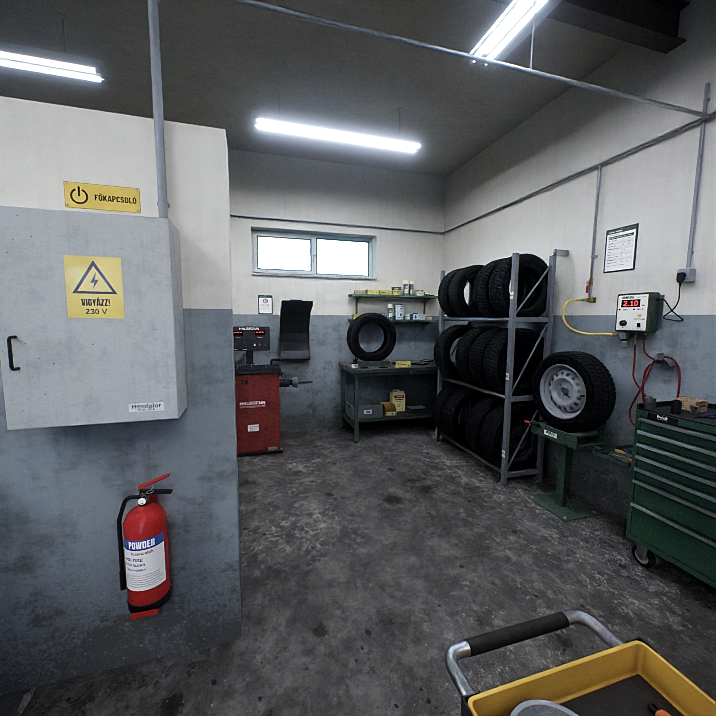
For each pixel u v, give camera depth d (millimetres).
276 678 1446
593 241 2762
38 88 3026
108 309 1180
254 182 4201
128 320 1200
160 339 1234
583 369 2479
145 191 1336
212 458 1506
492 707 589
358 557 2177
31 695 1374
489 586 1949
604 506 2775
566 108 3017
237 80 2907
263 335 4095
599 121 2738
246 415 3715
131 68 2775
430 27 2365
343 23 1431
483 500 2871
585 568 2096
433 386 5172
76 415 1186
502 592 1907
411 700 1367
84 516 1391
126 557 1318
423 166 4532
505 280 2956
